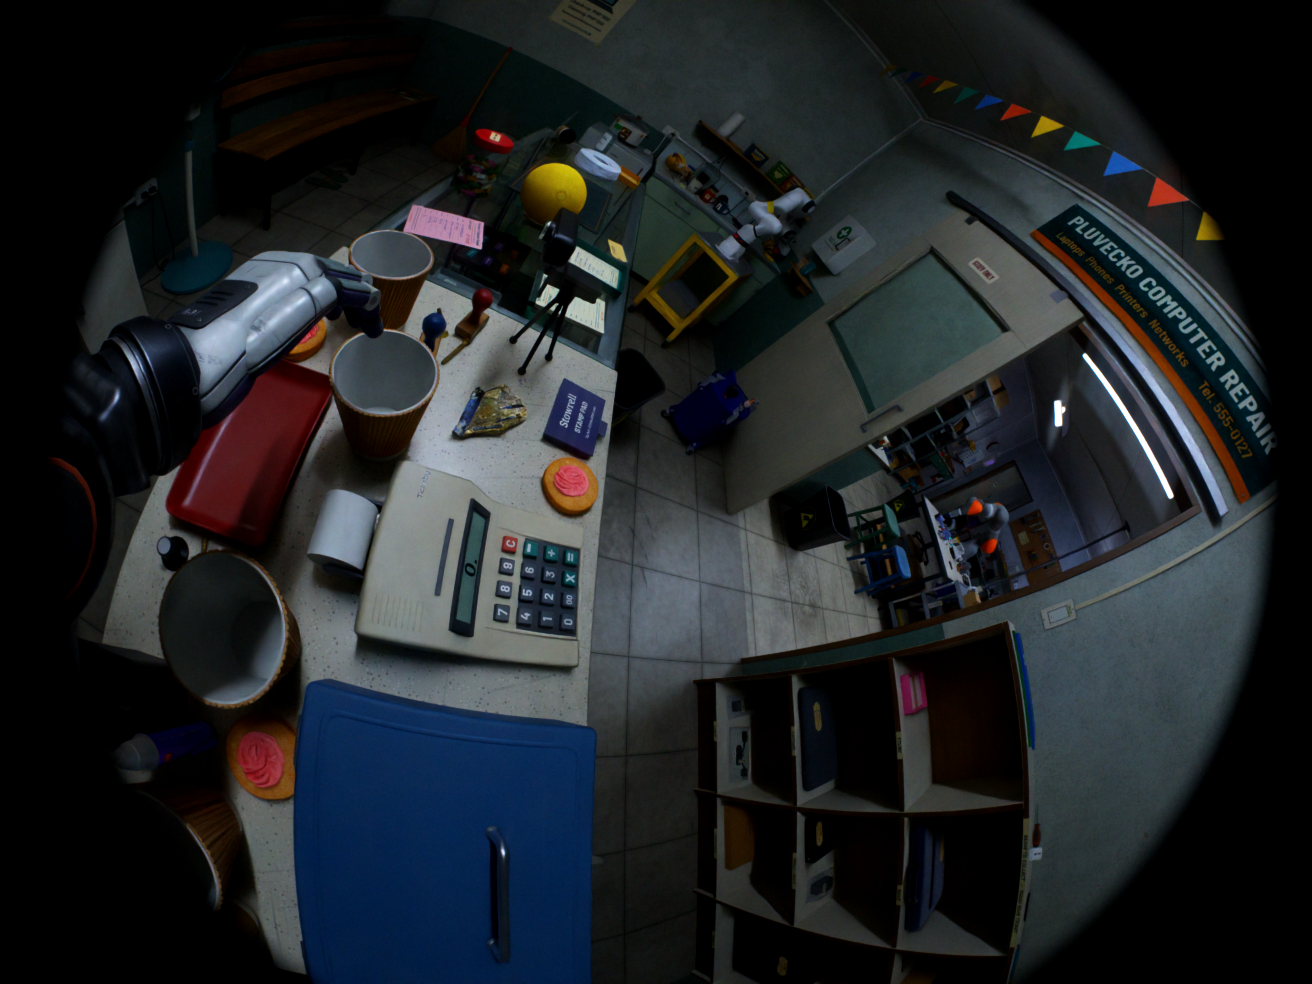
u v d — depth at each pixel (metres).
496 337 0.501
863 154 2.009
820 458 1.768
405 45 0.999
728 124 1.868
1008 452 5.238
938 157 1.508
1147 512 1.495
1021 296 1.037
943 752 0.893
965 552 3.140
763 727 1.508
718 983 0.703
